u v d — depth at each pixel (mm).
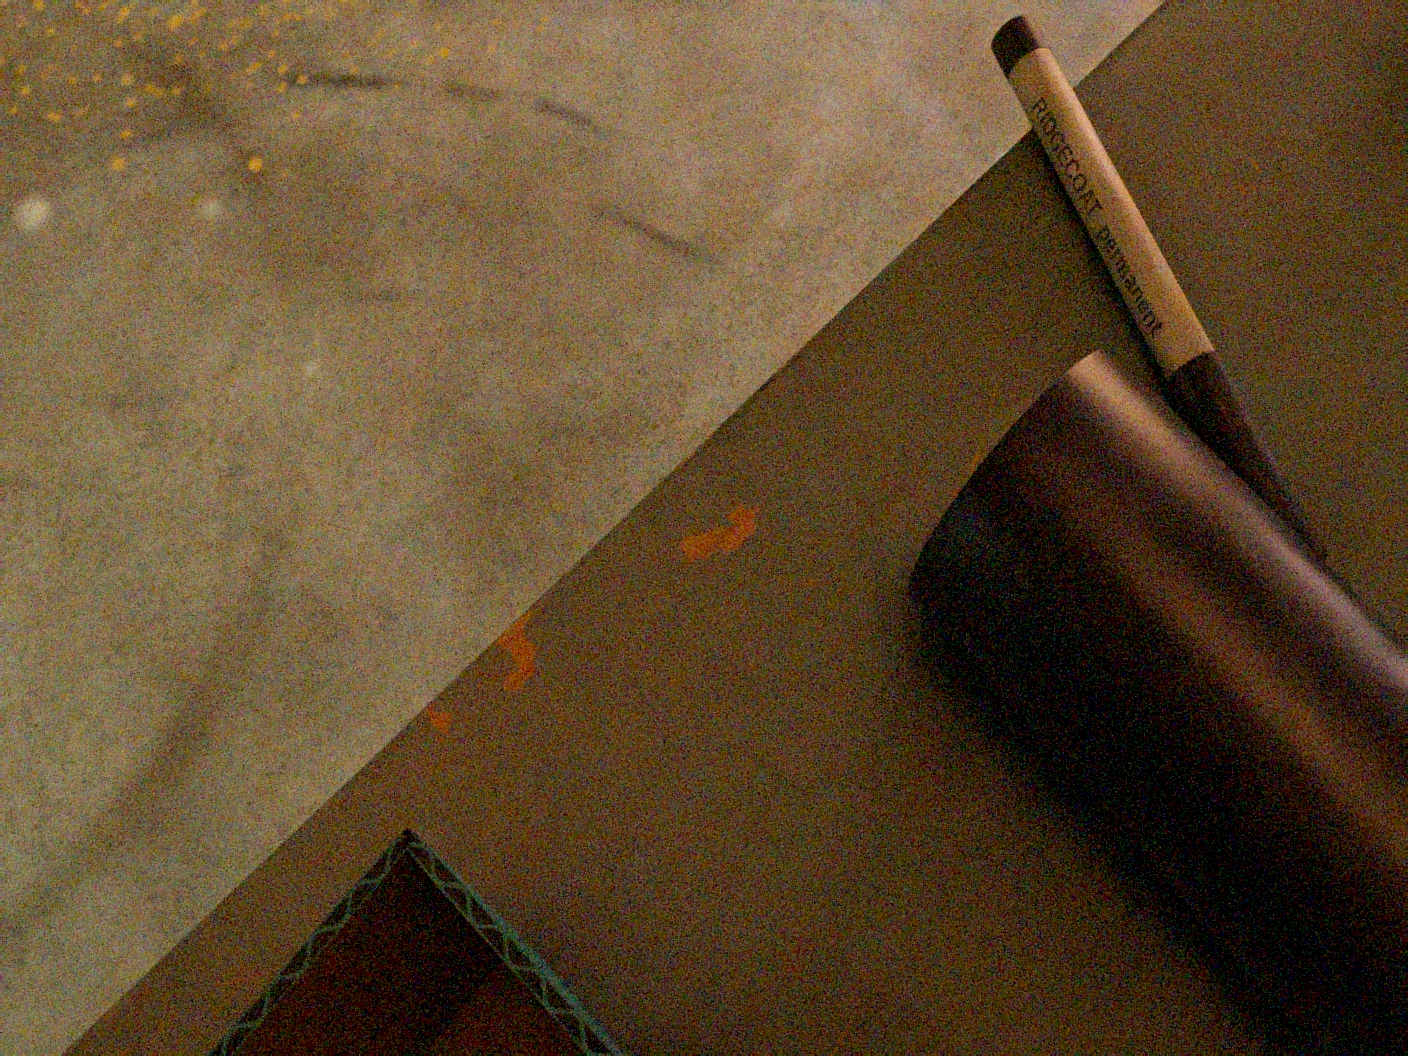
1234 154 352
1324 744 238
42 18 1440
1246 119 356
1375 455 323
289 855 291
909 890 289
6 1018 1100
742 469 322
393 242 1348
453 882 200
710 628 308
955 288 338
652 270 1338
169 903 1131
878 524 317
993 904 288
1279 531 259
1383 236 344
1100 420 260
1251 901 245
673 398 1291
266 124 1395
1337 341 334
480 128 1394
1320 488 320
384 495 1256
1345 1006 239
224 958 284
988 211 346
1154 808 253
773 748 299
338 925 198
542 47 1429
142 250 1344
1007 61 351
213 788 1164
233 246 1346
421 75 1416
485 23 1439
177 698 1191
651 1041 278
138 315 1319
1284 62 362
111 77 1414
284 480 1261
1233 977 283
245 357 1304
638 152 1385
